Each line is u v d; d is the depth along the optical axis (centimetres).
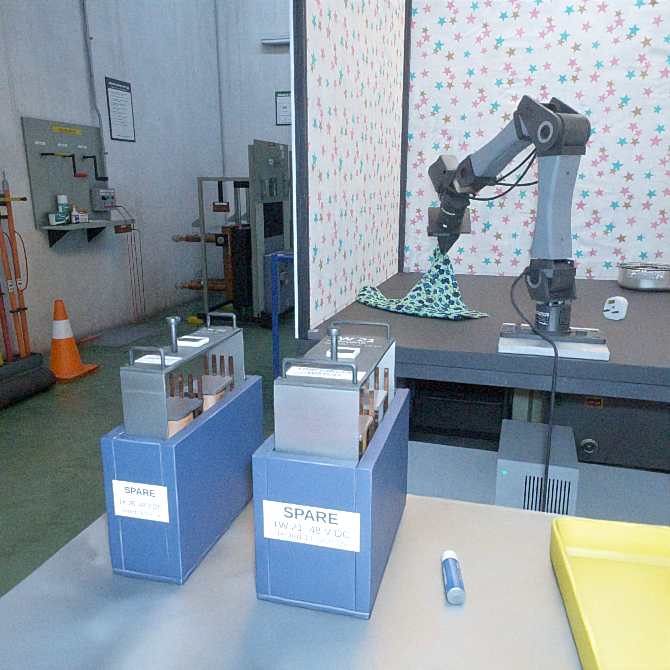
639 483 197.0
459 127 201.8
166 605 47.2
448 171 140.1
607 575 50.2
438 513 60.1
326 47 128.6
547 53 189.6
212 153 644.0
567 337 115.7
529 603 47.5
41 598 48.2
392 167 196.7
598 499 186.9
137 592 48.7
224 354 61.7
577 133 110.3
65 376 369.0
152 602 47.6
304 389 44.0
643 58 182.8
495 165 128.0
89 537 56.2
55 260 429.6
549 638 44.0
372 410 49.9
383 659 41.9
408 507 61.1
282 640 43.6
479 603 47.4
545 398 237.2
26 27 394.5
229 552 53.8
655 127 185.8
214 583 49.7
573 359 110.2
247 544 55.0
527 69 192.2
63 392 350.1
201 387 53.6
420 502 62.1
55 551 200.6
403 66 200.7
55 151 421.2
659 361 109.1
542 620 45.7
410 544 55.0
